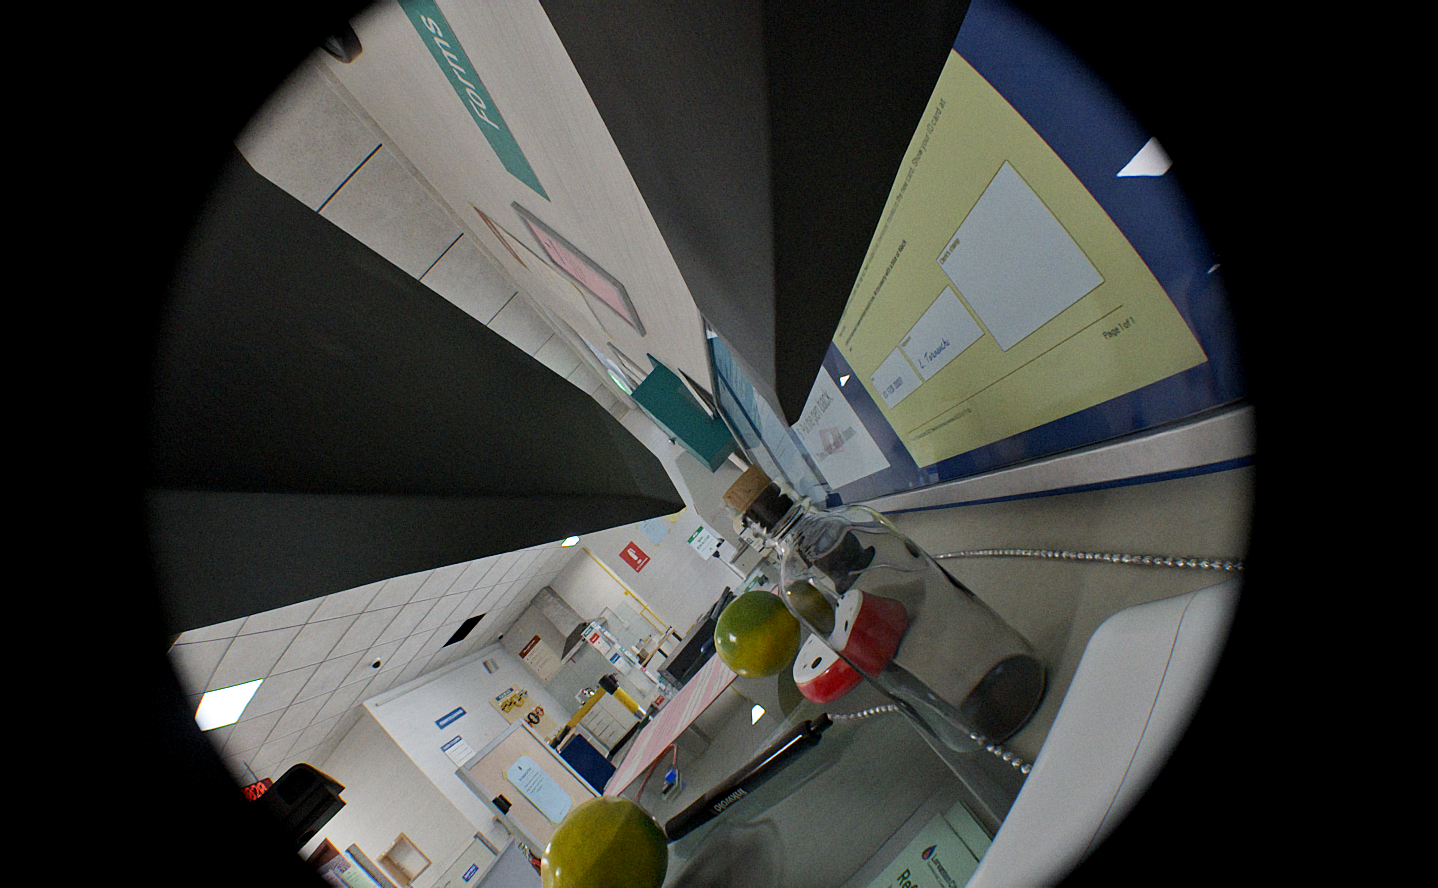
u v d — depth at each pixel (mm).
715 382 1004
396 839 4828
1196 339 99
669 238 51
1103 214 106
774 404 60
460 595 5388
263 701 3327
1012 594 168
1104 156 96
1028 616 150
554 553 7352
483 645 7790
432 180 1610
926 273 190
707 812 233
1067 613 133
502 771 1807
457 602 5462
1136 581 116
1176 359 107
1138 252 103
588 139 508
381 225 1801
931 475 295
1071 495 179
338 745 5031
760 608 332
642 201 552
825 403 411
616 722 7576
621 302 1067
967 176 141
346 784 4980
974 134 128
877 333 258
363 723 5069
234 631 2580
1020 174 123
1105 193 102
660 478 64
